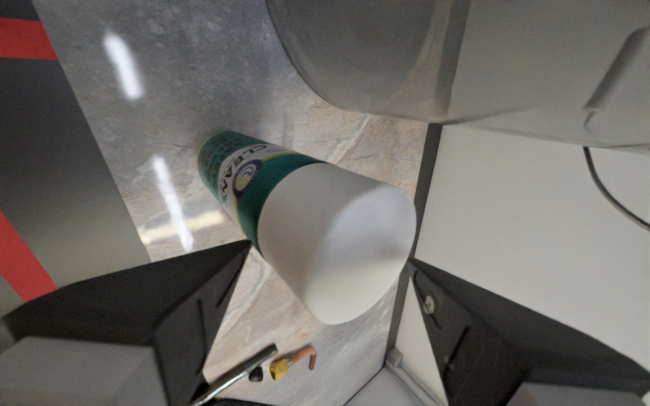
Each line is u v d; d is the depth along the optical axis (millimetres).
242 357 331
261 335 338
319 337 440
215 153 161
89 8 138
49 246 168
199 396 296
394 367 727
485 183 405
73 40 139
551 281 369
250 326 318
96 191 173
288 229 79
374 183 79
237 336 310
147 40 158
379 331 617
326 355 484
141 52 158
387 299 570
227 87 197
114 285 52
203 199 218
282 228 82
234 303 286
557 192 333
